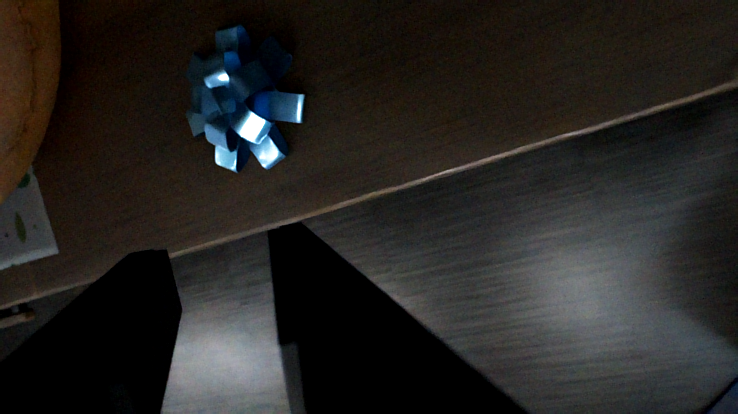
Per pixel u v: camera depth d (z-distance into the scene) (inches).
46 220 13.14
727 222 38.01
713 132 37.38
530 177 42.87
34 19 10.32
